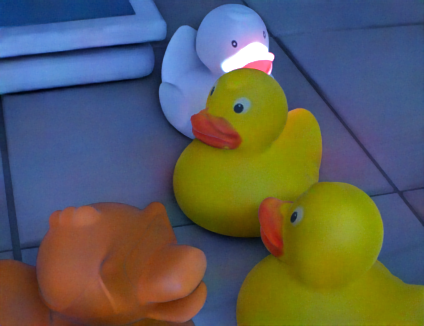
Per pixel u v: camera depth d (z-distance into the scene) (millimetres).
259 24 426
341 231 281
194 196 377
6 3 498
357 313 296
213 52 423
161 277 248
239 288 359
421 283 364
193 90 443
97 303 244
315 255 284
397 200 418
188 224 402
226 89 362
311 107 499
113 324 252
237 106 359
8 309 284
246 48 421
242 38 419
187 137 465
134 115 484
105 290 243
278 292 305
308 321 295
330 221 282
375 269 316
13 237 389
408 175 439
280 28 599
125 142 459
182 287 246
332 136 471
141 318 255
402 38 592
